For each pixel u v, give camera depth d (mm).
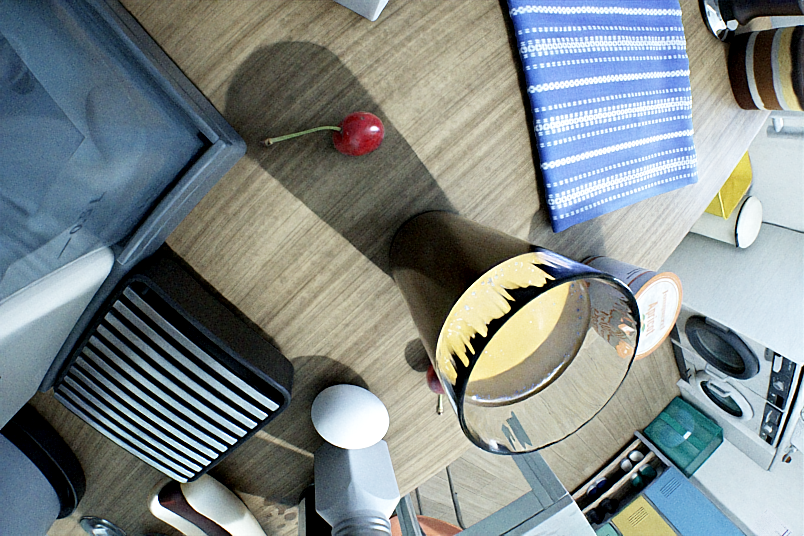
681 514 1428
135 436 160
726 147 255
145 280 137
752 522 1275
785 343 825
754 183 1097
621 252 255
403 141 188
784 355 814
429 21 168
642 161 219
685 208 262
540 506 375
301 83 165
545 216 226
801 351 760
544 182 210
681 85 201
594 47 182
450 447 280
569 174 208
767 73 190
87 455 200
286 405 177
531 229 226
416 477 285
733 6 176
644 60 194
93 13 91
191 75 148
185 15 136
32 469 154
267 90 161
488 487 1793
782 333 854
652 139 217
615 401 1829
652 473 1864
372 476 207
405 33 167
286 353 213
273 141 166
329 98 171
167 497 178
